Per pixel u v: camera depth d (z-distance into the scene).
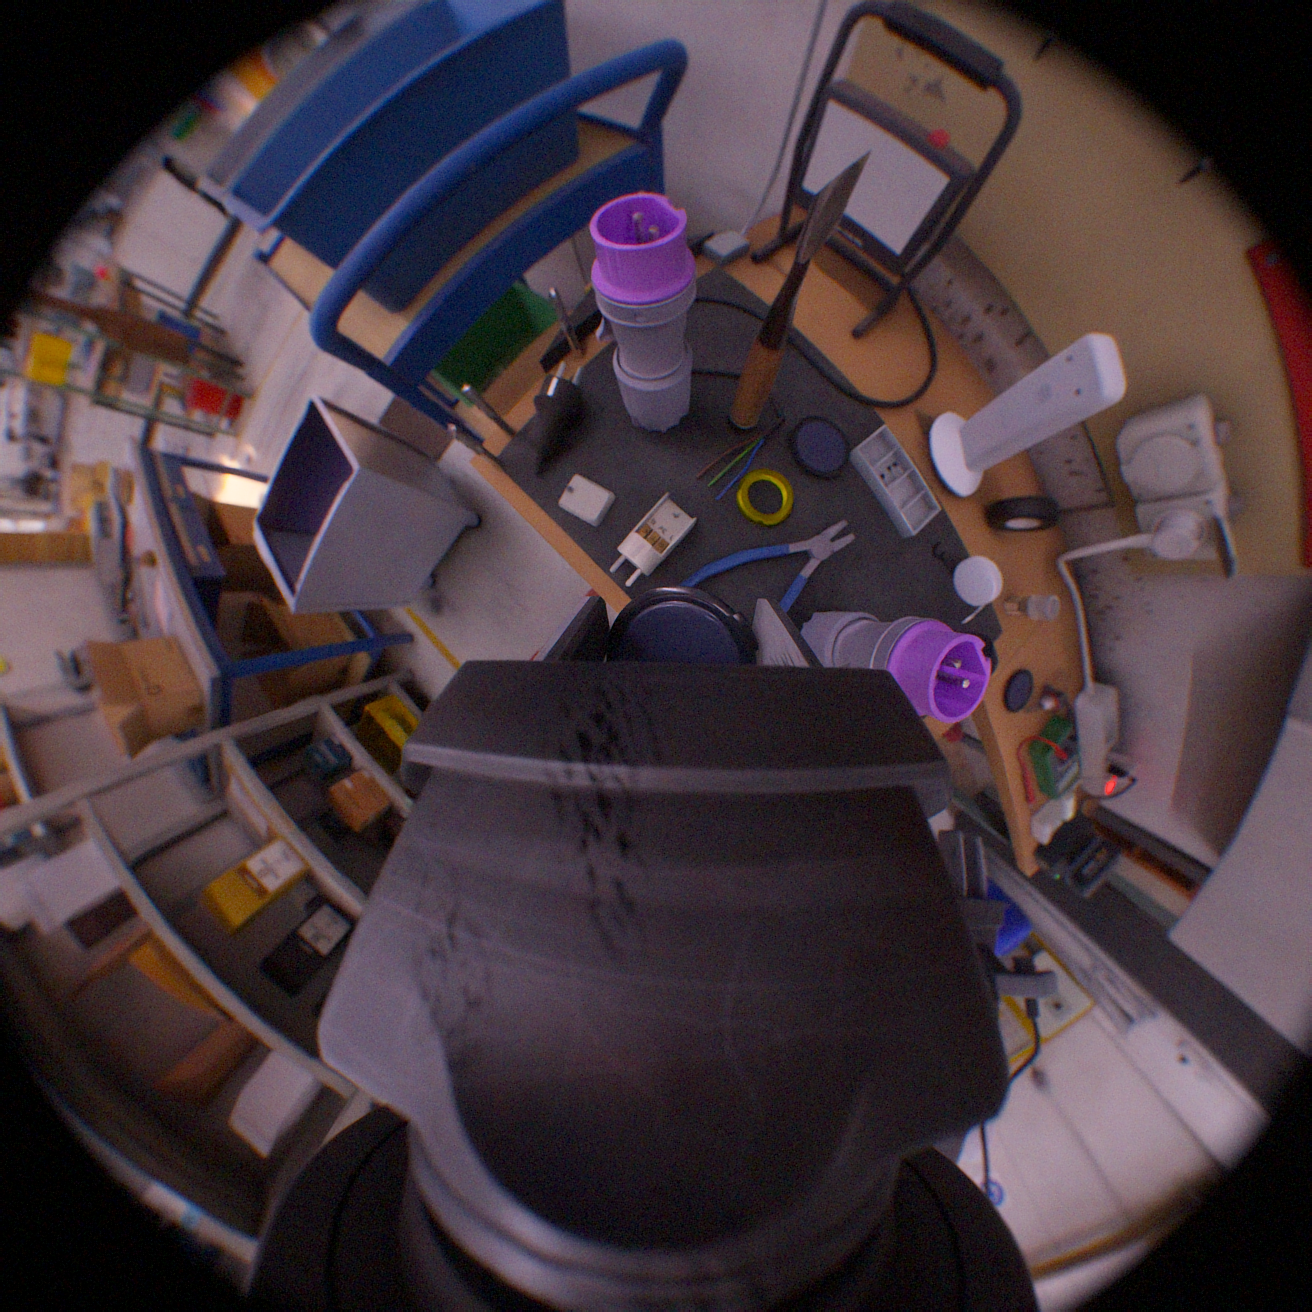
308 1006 0.374
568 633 0.084
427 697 1.261
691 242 0.153
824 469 0.220
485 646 1.185
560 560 1.088
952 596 0.248
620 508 0.244
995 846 1.034
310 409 0.409
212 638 0.404
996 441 0.144
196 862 0.339
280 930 0.453
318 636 0.860
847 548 0.244
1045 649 0.256
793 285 0.083
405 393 0.232
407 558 0.819
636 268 0.076
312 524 0.664
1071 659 0.256
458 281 0.164
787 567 0.252
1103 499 0.147
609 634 0.115
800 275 0.077
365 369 0.172
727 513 0.242
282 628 0.689
